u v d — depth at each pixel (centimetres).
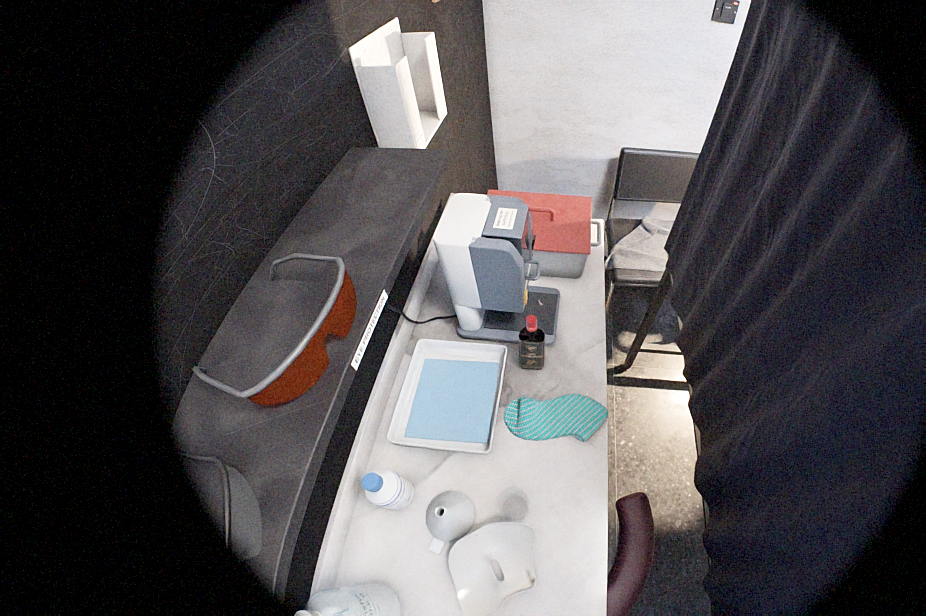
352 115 52.5
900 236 30.8
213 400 27.9
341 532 55.3
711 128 81.1
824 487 38.5
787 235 49.9
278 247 39.6
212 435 26.0
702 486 69.2
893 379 29.4
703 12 109.6
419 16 69.0
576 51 125.4
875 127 32.9
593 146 157.2
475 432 69.1
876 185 33.3
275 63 34.5
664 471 149.6
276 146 37.9
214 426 26.5
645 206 181.6
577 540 58.9
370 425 65.6
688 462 152.0
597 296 91.6
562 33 120.5
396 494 54.6
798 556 39.6
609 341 188.4
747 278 62.7
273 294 35.4
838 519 33.4
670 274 115.8
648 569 63.4
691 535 134.2
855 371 34.7
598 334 84.6
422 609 51.2
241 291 35.5
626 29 117.6
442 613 51.1
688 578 124.6
